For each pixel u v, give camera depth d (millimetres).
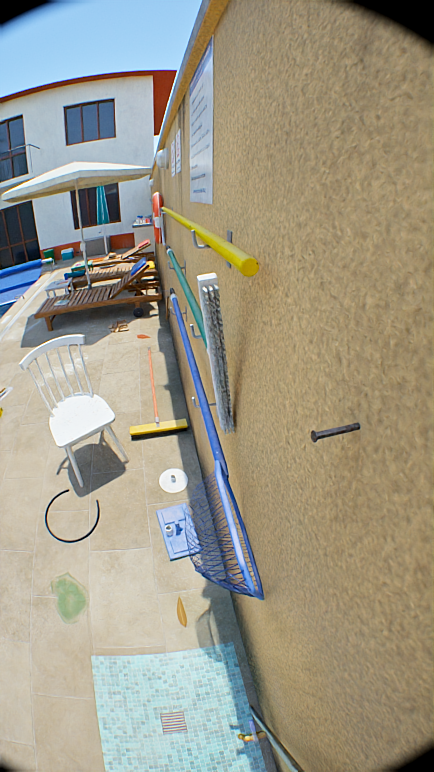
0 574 1198
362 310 234
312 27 115
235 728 675
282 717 472
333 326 289
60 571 1298
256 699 791
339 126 169
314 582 367
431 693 101
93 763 477
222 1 205
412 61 66
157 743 607
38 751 459
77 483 1796
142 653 988
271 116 272
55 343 1606
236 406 770
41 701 680
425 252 142
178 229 1519
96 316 3859
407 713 114
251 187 417
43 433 2137
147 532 1555
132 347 3147
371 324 225
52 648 930
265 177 356
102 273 4597
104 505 1681
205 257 897
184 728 679
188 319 1558
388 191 154
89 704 726
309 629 371
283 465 485
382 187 158
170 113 1022
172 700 797
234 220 545
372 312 220
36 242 7195
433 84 66
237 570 1007
